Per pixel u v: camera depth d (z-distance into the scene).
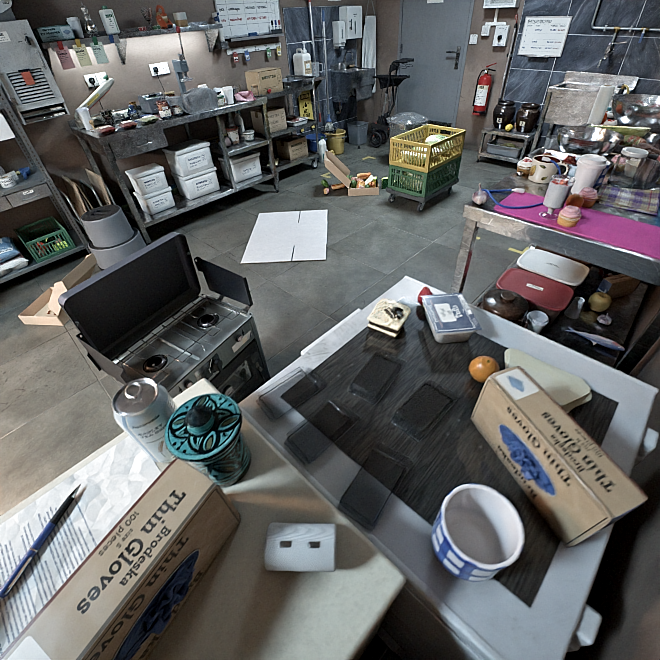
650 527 0.501
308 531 0.359
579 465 0.395
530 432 0.443
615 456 0.519
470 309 0.721
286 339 1.980
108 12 2.366
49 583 0.367
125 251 2.561
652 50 2.798
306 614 0.341
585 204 1.117
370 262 2.525
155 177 2.774
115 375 1.142
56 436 1.579
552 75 3.384
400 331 0.748
